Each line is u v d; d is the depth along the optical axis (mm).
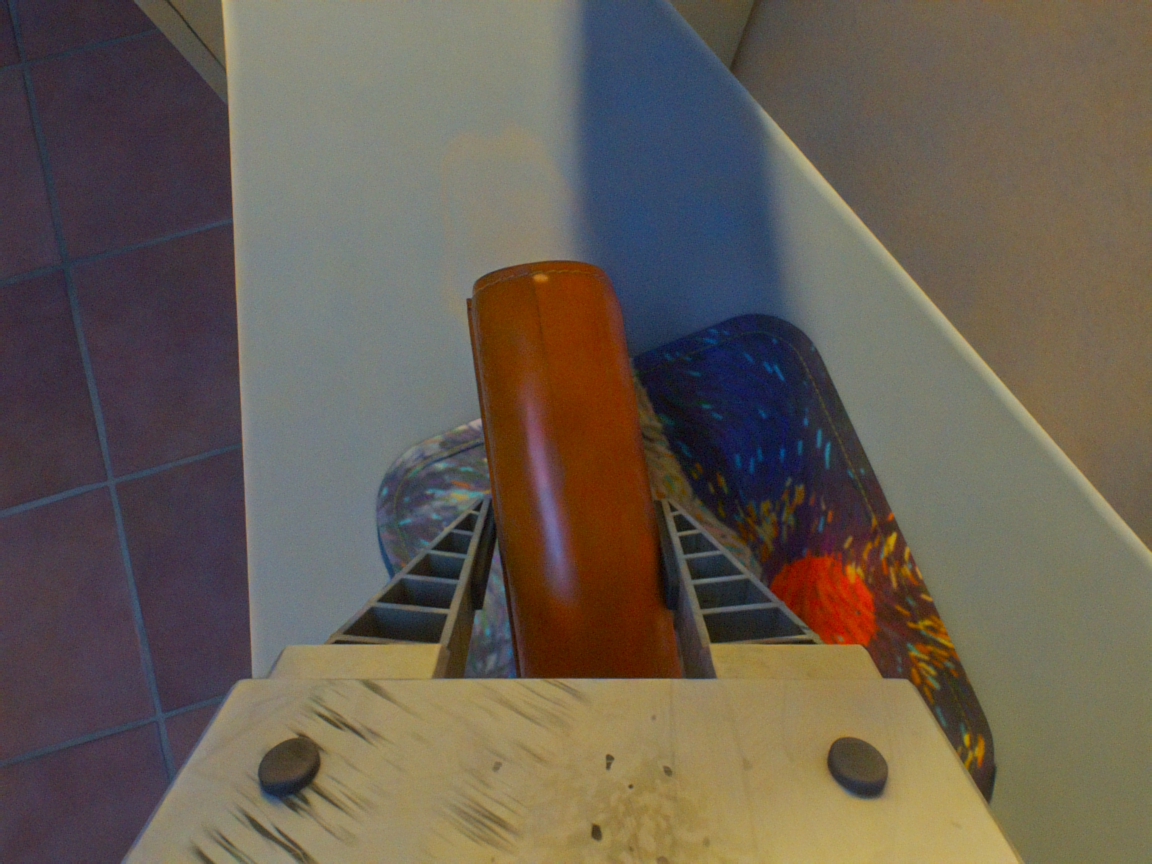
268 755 67
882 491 219
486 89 237
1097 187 398
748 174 234
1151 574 219
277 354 224
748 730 72
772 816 63
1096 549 219
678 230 231
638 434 138
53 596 1084
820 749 70
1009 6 407
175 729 1062
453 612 110
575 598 119
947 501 221
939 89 487
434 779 67
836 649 99
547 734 72
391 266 228
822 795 65
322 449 221
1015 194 458
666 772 68
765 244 231
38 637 1076
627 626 120
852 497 219
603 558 121
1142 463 443
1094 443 476
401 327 226
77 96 1189
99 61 1198
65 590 1086
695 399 222
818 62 616
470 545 132
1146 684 214
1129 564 219
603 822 63
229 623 1082
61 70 1195
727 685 78
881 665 213
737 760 69
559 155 234
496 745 70
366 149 233
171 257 1155
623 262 229
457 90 236
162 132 1183
